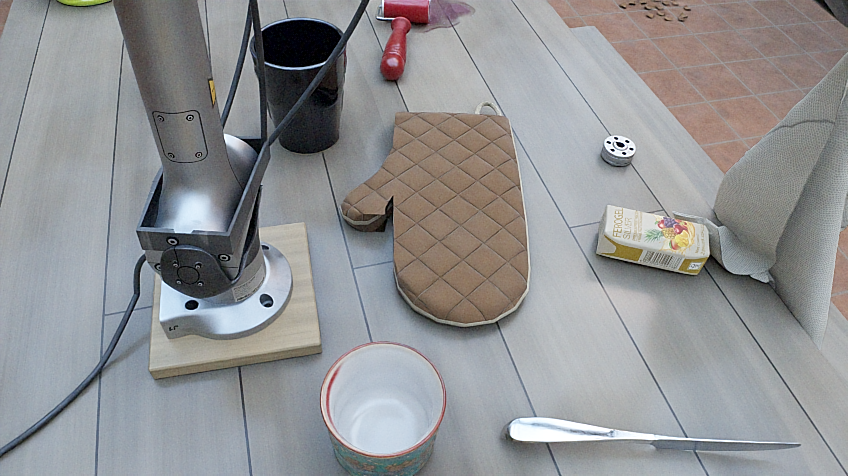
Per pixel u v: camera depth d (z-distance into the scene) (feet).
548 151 2.344
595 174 2.272
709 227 1.930
